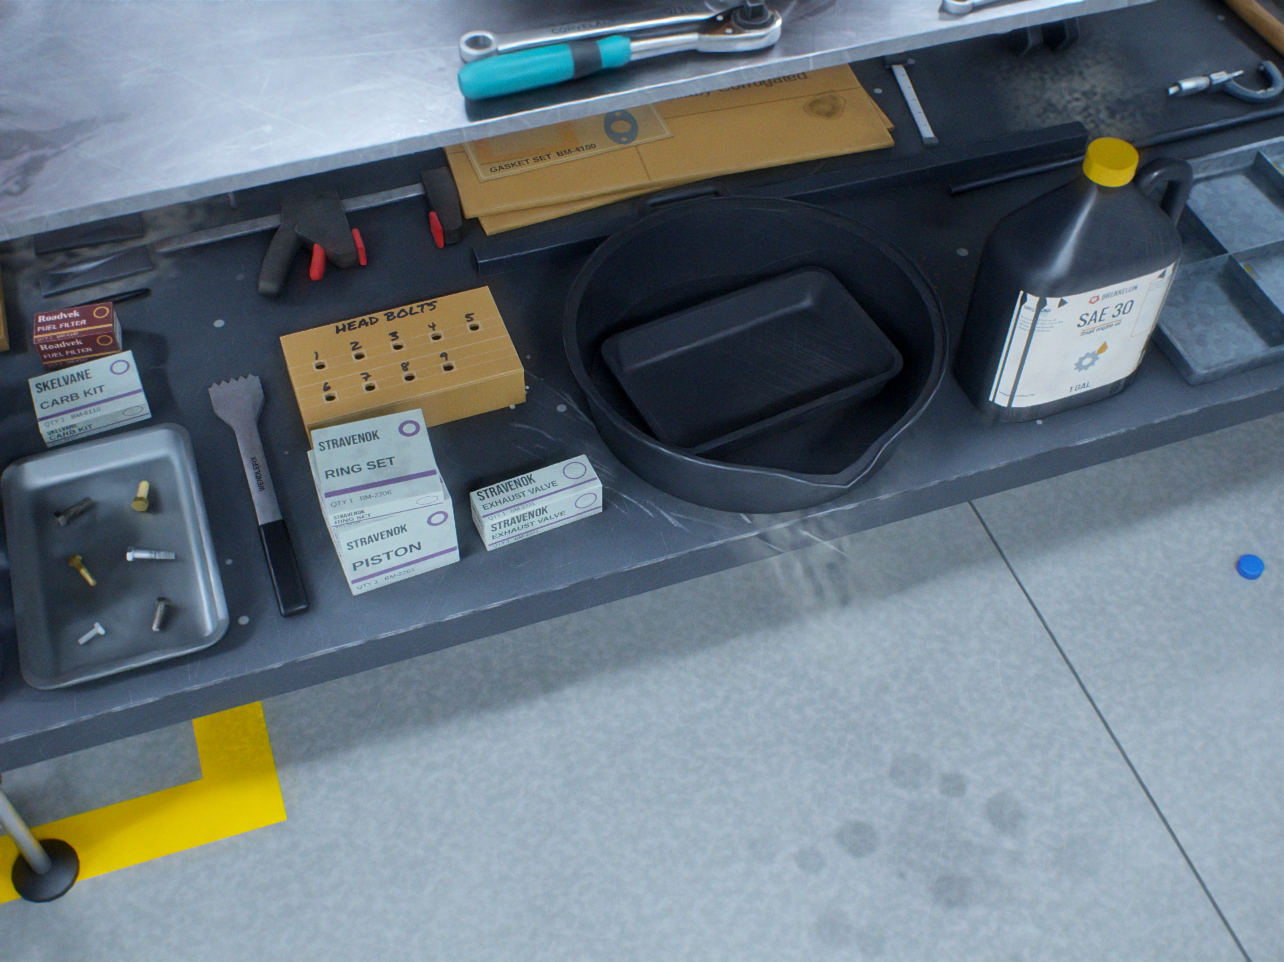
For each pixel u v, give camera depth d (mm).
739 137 1787
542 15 930
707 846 1551
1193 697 1668
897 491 1473
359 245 1643
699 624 1723
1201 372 1541
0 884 1515
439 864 1536
